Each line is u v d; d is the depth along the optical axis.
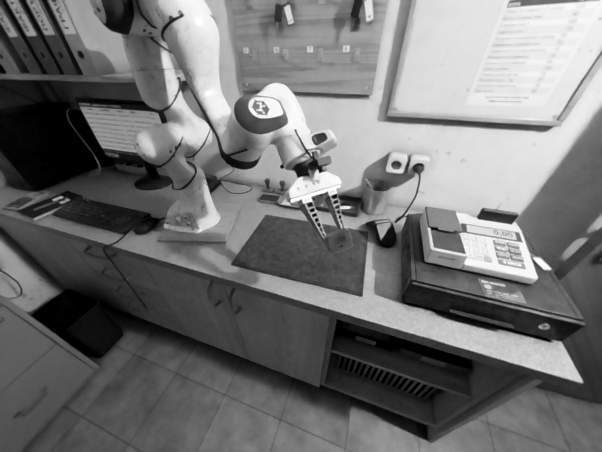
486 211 0.682
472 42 0.665
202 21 0.440
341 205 1.064
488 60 0.675
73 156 1.333
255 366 1.376
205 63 0.488
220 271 0.766
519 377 0.645
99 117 1.092
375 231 0.844
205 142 0.800
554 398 1.229
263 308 0.856
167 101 0.662
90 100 1.049
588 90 0.655
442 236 0.652
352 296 0.681
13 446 1.062
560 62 0.632
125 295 1.172
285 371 1.178
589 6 0.564
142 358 1.422
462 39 0.668
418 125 0.841
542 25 0.605
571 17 0.582
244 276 0.747
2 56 0.918
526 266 0.589
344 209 1.032
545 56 0.634
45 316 1.324
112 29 0.501
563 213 0.856
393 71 0.773
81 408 1.228
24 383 1.054
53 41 0.801
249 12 0.796
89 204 1.068
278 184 1.202
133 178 1.330
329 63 0.807
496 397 0.720
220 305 0.964
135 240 0.897
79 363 1.266
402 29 0.706
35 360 1.076
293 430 1.144
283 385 1.297
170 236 0.898
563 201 0.833
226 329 1.102
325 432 1.136
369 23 0.712
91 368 1.336
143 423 1.175
